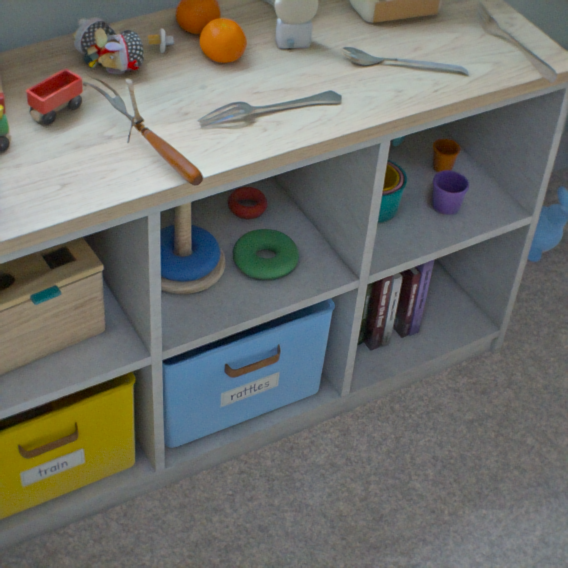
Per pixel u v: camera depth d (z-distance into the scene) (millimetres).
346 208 1611
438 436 1869
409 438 1862
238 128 1407
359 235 1602
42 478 1590
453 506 1769
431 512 1758
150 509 1726
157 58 1508
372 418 1888
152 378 1544
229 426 1764
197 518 1721
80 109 1415
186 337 1540
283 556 1683
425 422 1889
